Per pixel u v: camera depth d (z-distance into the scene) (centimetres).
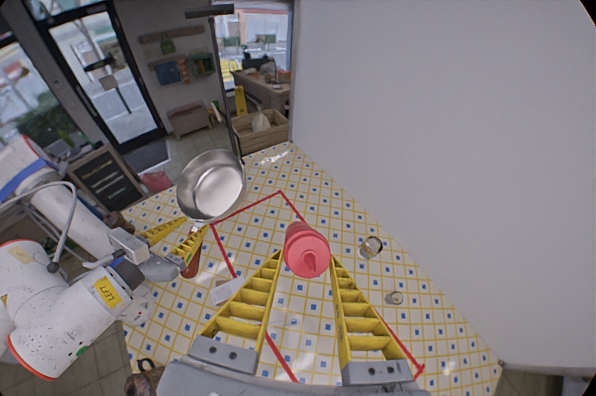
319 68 61.8
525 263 25.9
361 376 6.5
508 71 18.4
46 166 22.7
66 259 117.8
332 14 43.4
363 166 68.1
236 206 38.6
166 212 71.2
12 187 16.1
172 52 178.8
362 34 40.4
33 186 19.6
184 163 222.1
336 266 16.7
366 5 33.9
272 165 94.2
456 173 37.5
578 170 13.2
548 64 12.1
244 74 216.3
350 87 55.0
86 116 157.4
